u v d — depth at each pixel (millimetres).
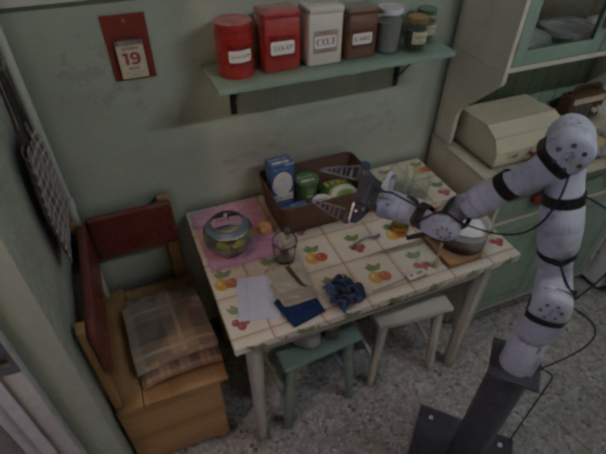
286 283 1506
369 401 2023
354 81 1721
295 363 1655
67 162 1490
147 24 1329
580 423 1963
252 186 1843
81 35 1282
